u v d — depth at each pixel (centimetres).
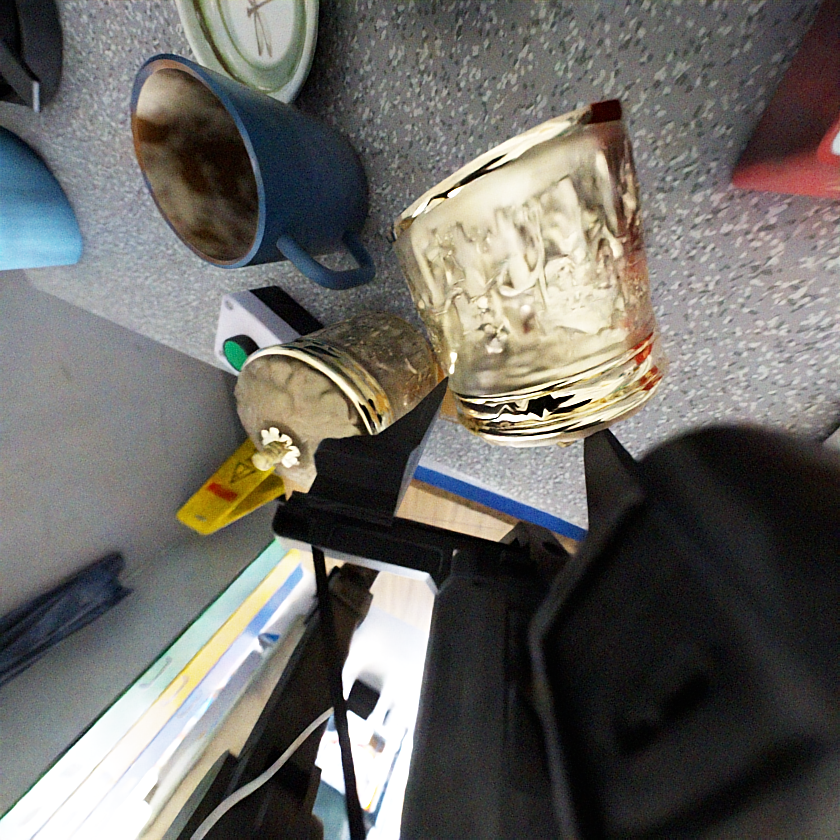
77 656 137.2
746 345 17.7
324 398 16.7
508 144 9.4
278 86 19.1
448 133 18.0
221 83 12.8
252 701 287.1
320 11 17.4
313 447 17.7
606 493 14.5
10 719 120.0
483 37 15.6
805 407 18.1
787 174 11.1
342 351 18.5
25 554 120.3
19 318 96.1
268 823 19.6
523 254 10.7
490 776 6.2
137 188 28.3
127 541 156.4
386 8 16.4
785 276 15.8
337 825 349.2
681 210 16.0
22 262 32.5
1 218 29.0
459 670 7.7
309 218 17.1
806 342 16.7
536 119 16.3
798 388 17.8
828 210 14.2
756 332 17.3
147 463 150.4
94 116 26.3
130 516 152.8
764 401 18.7
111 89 24.5
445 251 11.7
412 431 12.4
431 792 6.6
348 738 8.0
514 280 11.1
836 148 13.1
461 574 8.1
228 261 16.7
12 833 109.1
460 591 9.0
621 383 12.4
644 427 22.1
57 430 114.8
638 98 14.7
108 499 140.4
